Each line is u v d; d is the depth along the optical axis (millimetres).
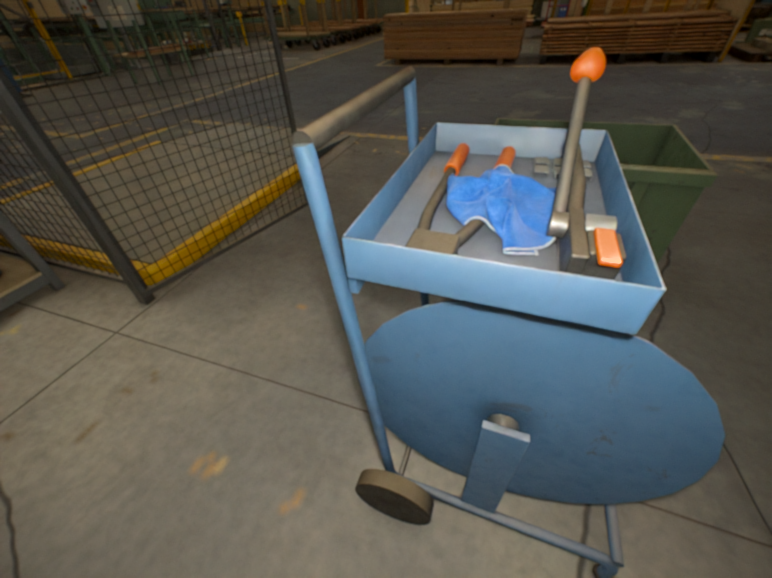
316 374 1285
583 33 5517
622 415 547
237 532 918
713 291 1535
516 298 365
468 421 714
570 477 712
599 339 471
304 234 2053
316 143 378
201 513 956
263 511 952
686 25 5117
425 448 860
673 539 873
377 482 815
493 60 6482
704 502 931
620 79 4753
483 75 5463
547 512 923
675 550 857
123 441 1124
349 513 939
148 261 1742
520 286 354
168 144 3168
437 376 653
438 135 737
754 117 3261
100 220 1368
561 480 731
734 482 965
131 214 2140
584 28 5639
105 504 987
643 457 593
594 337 471
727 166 2497
